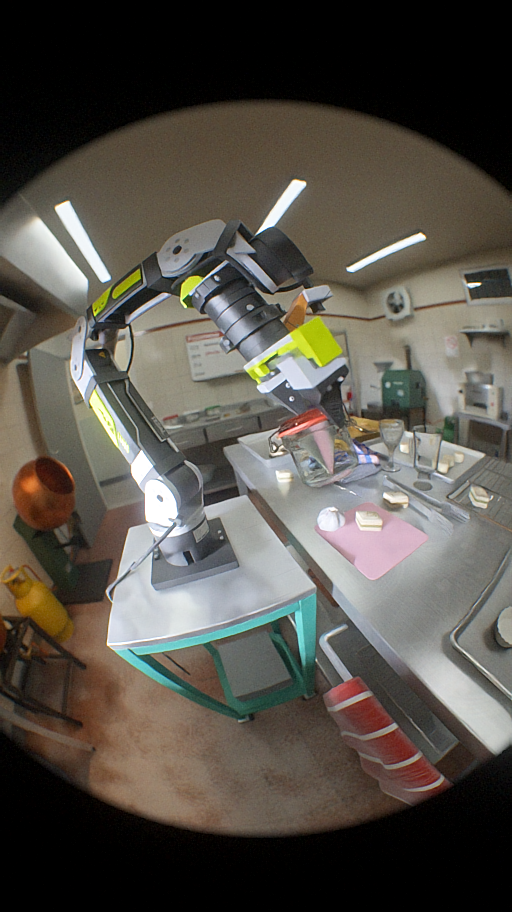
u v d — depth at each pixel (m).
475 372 1.470
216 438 2.108
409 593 0.236
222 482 2.424
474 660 0.099
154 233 0.990
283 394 0.277
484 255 0.769
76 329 0.227
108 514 2.462
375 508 0.440
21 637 0.364
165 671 0.256
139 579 0.315
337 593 0.288
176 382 2.454
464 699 0.071
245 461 0.858
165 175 0.398
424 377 2.490
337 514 0.389
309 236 1.398
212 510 0.508
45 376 1.396
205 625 0.232
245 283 0.171
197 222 1.009
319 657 0.650
